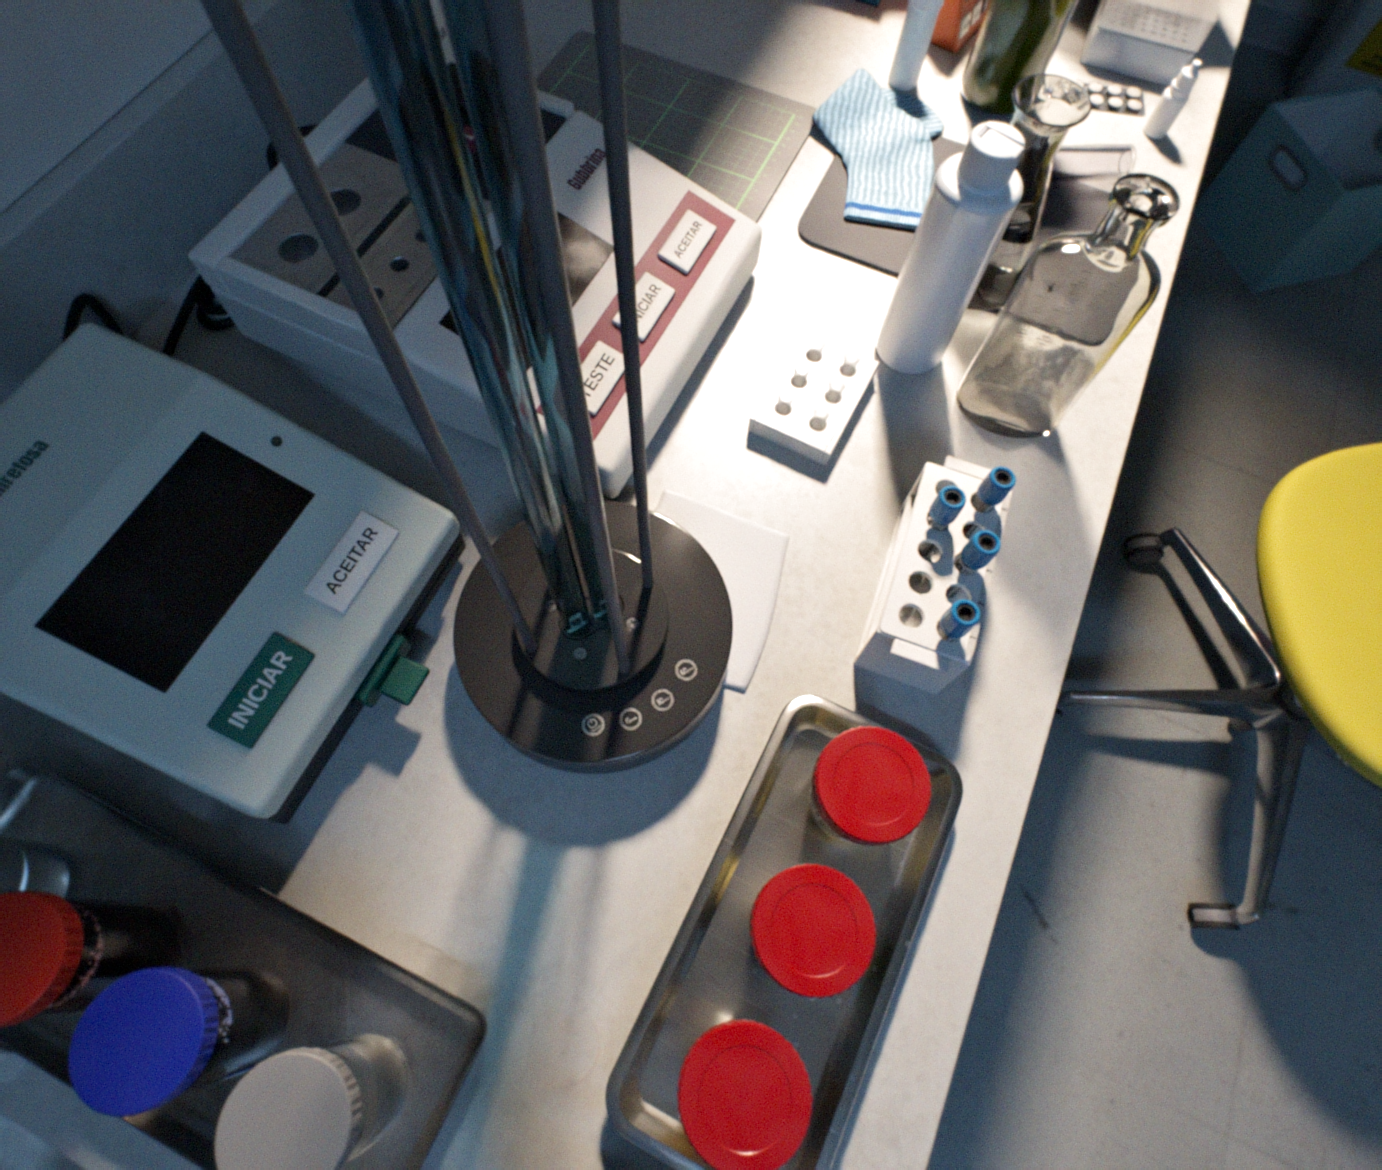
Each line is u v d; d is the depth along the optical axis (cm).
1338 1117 116.3
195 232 57.4
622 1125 36.3
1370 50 189.5
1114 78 71.0
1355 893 129.2
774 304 59.1
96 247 51.3
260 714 38.9
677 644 44.1
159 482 40.7
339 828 43.1
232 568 40.6
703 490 52.5
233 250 49.3
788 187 64.2
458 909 41.7
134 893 41.3
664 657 43.8
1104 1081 117.3
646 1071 38.8
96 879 41.5
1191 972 123.7
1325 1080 118.2
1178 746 138.4
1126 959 124.2
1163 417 167.1
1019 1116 115.2
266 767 38.6
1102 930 125.8
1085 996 121.9
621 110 18.8
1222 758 137.7
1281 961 124.7
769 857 43.1
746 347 57.4
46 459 40.5
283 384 54.9
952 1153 113.1
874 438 54.5
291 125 15.2
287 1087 30.2
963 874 43.1
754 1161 32.3
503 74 13.0
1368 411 169.3
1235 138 203.6
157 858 42.0
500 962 40.7
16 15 43.9
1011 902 127.2
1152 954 124.6
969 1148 113.4
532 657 42.6
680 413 54.9
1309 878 130.0
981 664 48.1
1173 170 66.4
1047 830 131.9
